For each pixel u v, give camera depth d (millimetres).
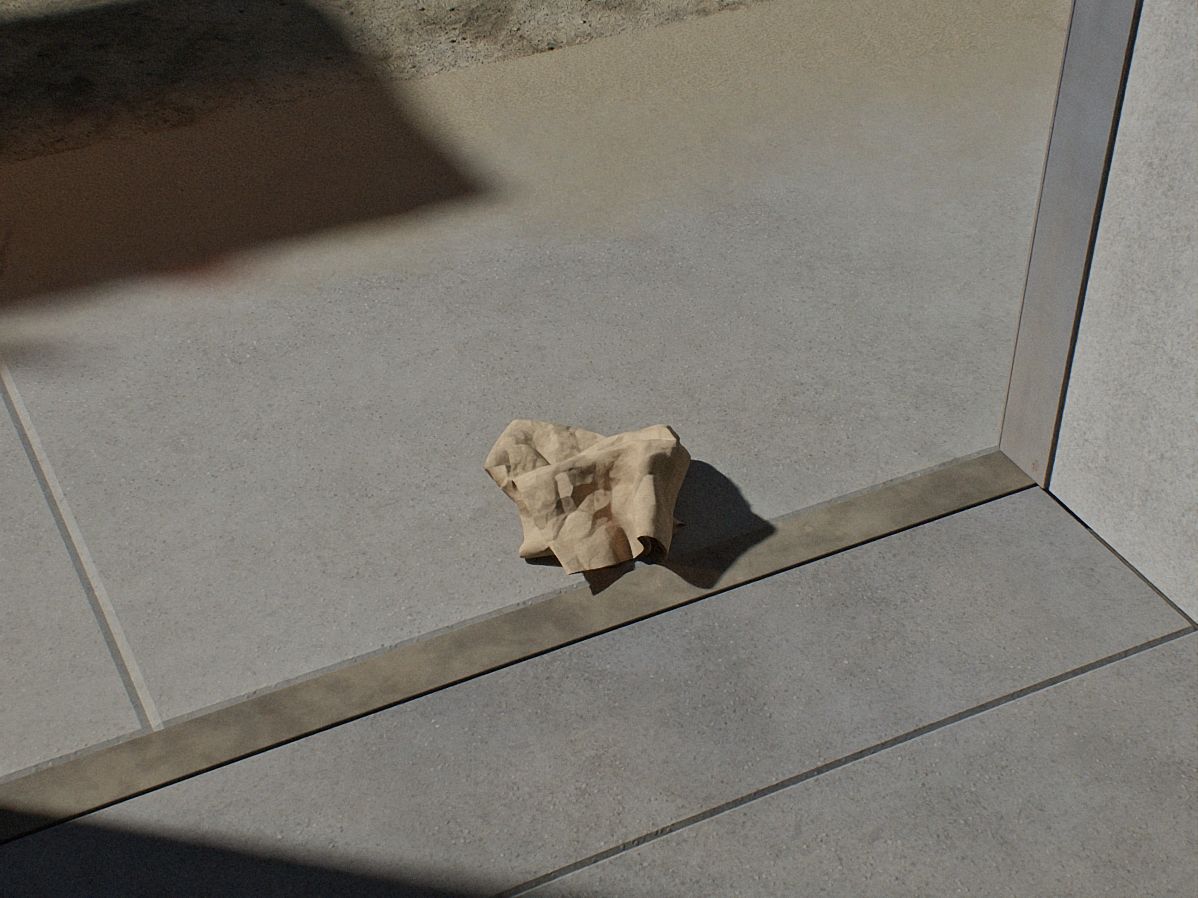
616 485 1488
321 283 1795
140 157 1983
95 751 1319
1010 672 1382
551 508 1473
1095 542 1499
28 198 1913
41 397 1645
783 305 1770
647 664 1385
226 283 1793
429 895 1217
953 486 1554
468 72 2149
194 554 1481
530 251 1844
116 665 1383
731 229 1880
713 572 1466
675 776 1298
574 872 1234
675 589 1450
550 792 1286
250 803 1278
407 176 1958
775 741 1325
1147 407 1408
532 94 2107
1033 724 1341
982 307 1769
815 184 1952
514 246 1851
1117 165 1366
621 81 2134
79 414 1626
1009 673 1381
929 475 1565
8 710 1347
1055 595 1449
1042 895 1222
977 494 1545
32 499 1534
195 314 1751
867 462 1579
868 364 1694
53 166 1966
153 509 1524
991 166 1983
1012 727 1339
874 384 1669
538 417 1627
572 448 1583
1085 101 1373
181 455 1581
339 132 2033
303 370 1680
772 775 1300
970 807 1279
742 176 1965
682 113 2074
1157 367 1385
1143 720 1346
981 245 1857
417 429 1612
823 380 1674
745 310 1763
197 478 1557
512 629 1413
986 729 1337
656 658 1390
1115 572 1471
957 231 1878
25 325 1733
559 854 1244
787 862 1240
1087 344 1452
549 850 1246
